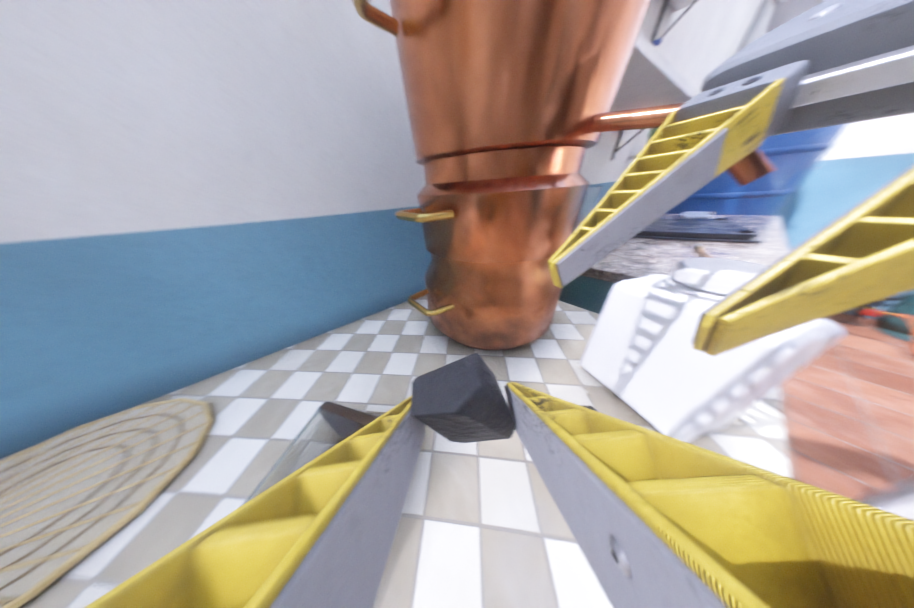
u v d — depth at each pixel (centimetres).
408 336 39.9
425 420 7.2
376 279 45.2
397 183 40.5
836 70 9.1
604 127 19.6
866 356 127.6
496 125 18.5
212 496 20.5
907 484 33.4
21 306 22.5
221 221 28.2
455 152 21.4
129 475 22.1
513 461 21.3
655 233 64.7
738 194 137.5
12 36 18.1
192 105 23.9
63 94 20.0
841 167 145.4
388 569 15.9
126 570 17.1
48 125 20.1
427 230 29.0
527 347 35.5
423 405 7.1
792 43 9.6
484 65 16.8
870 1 8.5
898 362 123.3
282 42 26.1
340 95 30.9
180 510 19.8
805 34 9.4
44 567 17.1
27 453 24.6
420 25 17.8
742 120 9.5
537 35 15.5
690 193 10.5
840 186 147.6
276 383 31.7
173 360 30.6
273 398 29.4
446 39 17.0
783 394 108.7
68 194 21.7
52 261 22.5
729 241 56.9
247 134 26.9
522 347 35.6
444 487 19.7
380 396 28.6
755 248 51.9
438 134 21.1
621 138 95.4
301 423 26.0
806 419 98.3
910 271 5.0
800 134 120.2
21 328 23.0
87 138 21.3
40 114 19.7
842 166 145.1
